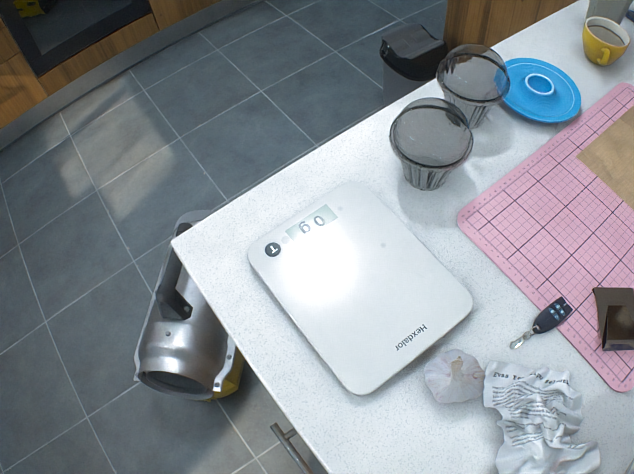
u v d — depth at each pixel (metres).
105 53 1.981
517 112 0.637
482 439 0.448
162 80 2.117
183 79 2.103
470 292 0.530
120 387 1.417
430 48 1.590
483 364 0.488
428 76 1.615
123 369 1.447
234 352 1.186
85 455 1.308
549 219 0.564
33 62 1.768
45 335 1.523
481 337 0.503
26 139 2.032
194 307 1.158
